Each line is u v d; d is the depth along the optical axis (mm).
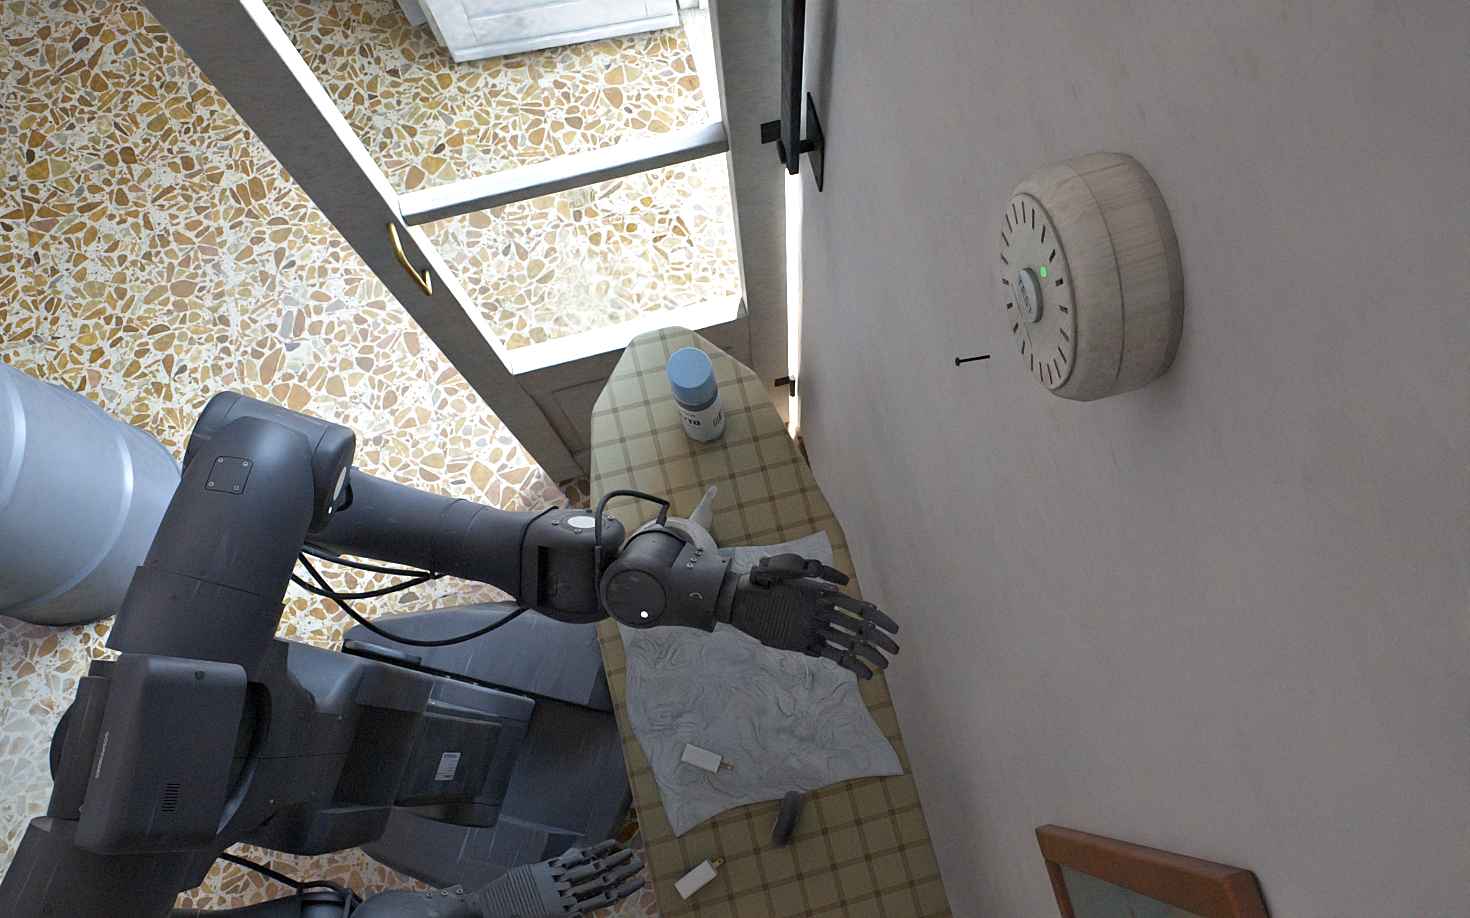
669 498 1449
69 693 2238
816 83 1085
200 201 2489
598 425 1470
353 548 1073
